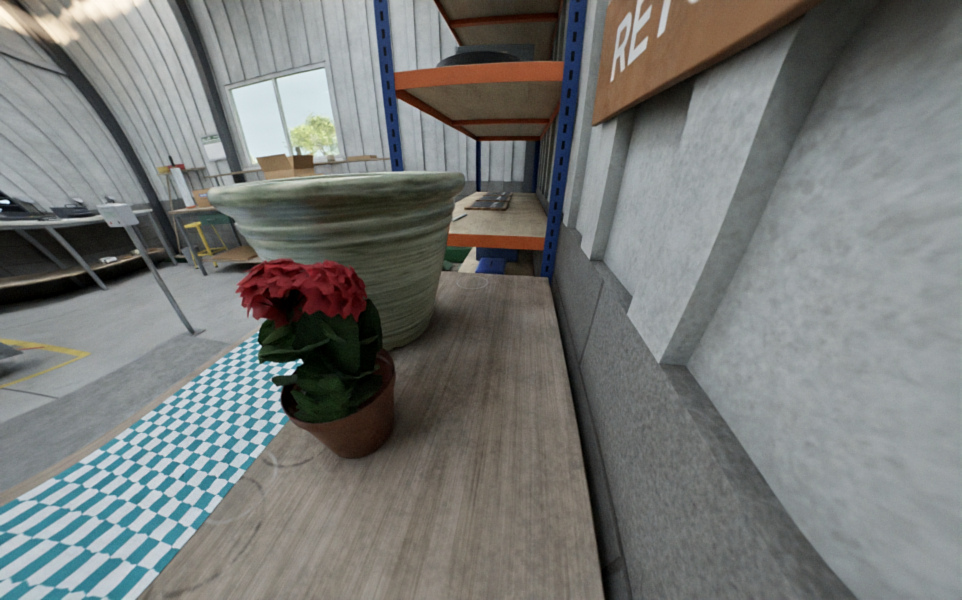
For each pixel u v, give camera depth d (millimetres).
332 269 196
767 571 83
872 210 76
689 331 168
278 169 2268
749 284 131
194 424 299
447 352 443
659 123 234
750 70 106
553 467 269
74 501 212
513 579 186
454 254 2913
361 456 275
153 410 312
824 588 75
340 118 2602
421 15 2027
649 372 198
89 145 2779
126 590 164
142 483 228
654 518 163
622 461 225
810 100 95
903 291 69
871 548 71
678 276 170
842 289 85
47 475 233
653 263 205
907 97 71
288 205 231
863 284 78
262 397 346
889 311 71
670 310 177
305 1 2045
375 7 500
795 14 81
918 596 65
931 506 63
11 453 948
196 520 206
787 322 107
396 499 240
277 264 200
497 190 2746
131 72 2577
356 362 210
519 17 942
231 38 2255
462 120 1193
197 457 260
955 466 60
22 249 2453
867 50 80
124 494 218
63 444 974
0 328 1944
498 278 729
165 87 2616
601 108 327
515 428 313
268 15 2132
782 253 111
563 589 179
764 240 122
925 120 68
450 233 773
